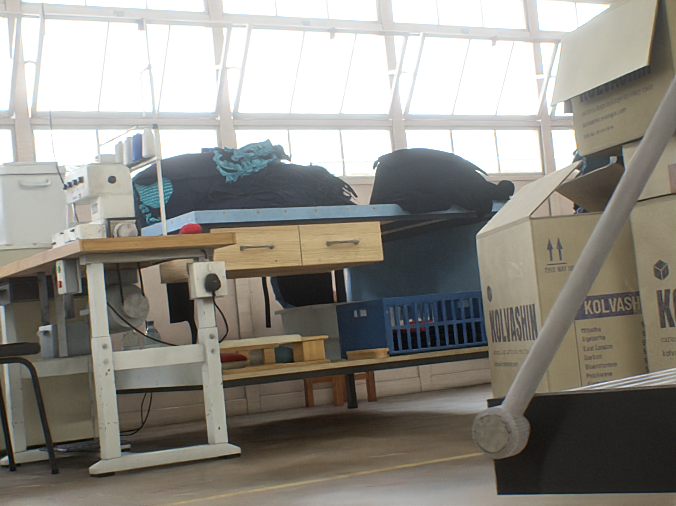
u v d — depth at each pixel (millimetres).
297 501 2870
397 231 6200
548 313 3529
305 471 3544
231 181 5300
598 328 3547
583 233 3564
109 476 4022
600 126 3555
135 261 4213
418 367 7806
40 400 4343
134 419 6827
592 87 3447
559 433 501
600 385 567
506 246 3781
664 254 3375
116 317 4508
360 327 5382
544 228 3548
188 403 7010
